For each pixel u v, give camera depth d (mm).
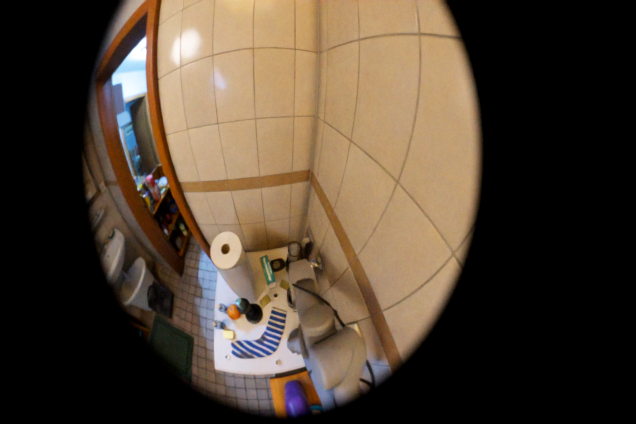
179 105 327
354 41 196
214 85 344
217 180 477
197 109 355
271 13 291
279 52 350
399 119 127
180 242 1077
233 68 339
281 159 500
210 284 911
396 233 124
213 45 291
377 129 181
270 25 308
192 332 362
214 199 508
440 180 50
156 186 813
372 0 103
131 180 415
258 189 533
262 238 680
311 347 66
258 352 195
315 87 417
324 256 414
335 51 276
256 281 490
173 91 300
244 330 275
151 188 742
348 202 284
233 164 465
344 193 303
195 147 402
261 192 544
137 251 460
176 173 416
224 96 366
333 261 341
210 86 341
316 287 235
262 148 466
